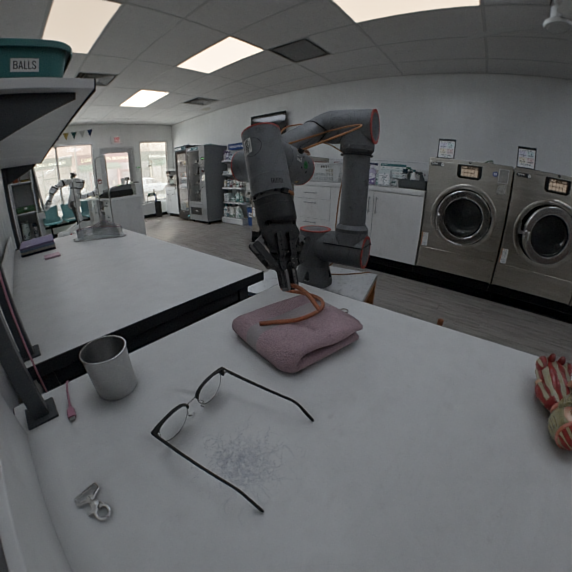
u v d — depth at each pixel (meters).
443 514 0.201
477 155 3.082
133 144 6.549
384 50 2.581
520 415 0.300
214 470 0.262
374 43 2.433
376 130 0.786
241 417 0.337
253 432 0.315
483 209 2.311
